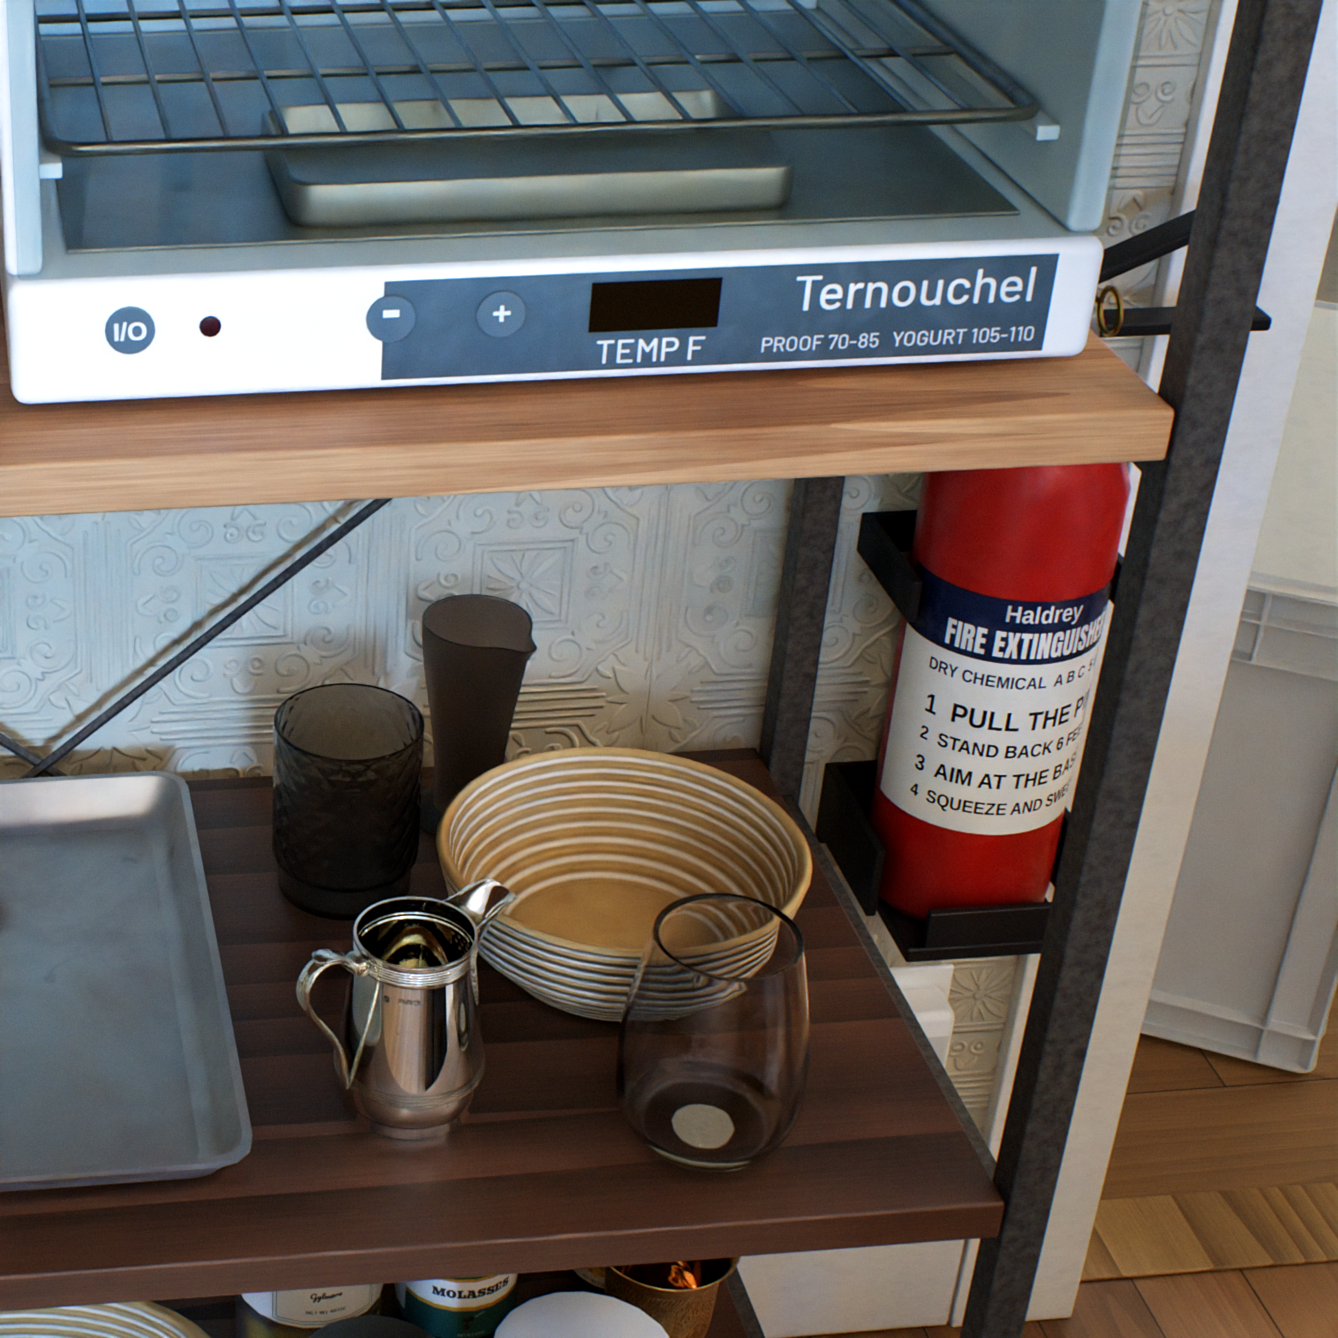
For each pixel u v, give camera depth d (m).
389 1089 1.196
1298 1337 1.779
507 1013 1.295
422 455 0.942
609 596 1.468
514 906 1.356
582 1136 1.214
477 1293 1.554
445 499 1.425
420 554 1.442
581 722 1.511
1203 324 0.945
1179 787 1.561
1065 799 1.451
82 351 0.947
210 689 1.475
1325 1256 1.842
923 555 1.390
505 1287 1.566
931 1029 1.618
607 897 1.368
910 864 1.466
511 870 1.365
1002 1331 1.217
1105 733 1.045
